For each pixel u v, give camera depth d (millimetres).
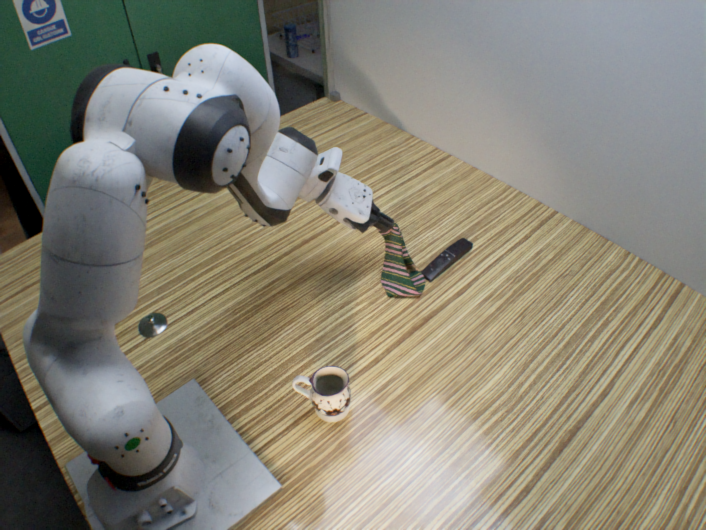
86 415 517
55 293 497
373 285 1172
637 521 763
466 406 943
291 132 897
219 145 503
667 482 806
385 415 937
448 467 859
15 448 1815
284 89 2365
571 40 1062
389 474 854
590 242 1253
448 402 951
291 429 921
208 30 1681
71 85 1473
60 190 459
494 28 1198
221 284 1188
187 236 1314
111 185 467
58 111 1488
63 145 1558
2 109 1364
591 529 762
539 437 890
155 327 1089
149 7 1502
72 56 1426
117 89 509
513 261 1213
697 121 934
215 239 1302
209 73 569
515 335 1057
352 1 1516
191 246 1286
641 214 1147
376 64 1589
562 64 1111
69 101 1496
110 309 523
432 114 1519
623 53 985
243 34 1778
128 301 543
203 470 844
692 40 860
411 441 897
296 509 814
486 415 928
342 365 1019
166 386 991
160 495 742
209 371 1015
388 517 800
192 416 928
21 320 1119
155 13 1526
